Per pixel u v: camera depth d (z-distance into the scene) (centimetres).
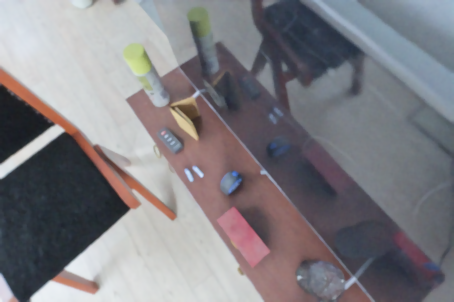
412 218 28.9
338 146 32.9
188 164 83.9
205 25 45.9
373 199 33.5
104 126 144.1
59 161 85.3
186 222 122.8
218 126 88.3
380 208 33.4
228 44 42.5
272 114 44.7
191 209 124.9
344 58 23.1
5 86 71.7
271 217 76.5
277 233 74.8
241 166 82.7
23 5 183.2
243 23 34.3
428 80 18.5
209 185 81.0
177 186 129.4
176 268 115.7
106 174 85.8
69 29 172.4
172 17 59.8
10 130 77.2
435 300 35.8
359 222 41.4
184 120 77.0
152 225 123.1
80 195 80.7
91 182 82.7
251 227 70.9
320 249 72.6
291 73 31.8
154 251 118.8
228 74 51.2
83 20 174.7
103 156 91.1
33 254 75.0
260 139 59.5
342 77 24.8
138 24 170.7
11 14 180.5
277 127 46.3
